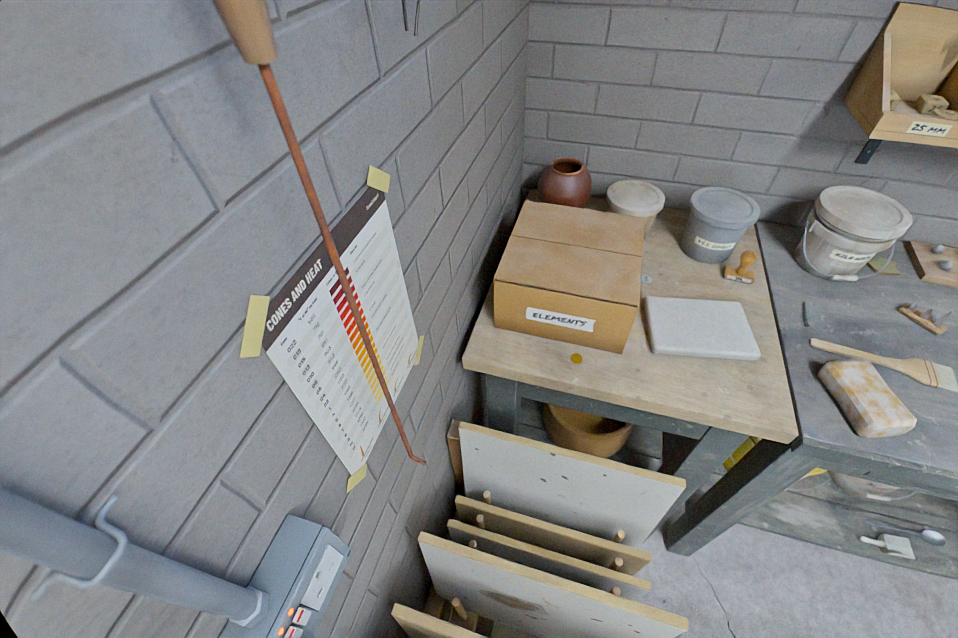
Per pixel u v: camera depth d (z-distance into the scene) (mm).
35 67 160
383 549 667
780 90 872
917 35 737
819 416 712
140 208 210
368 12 361
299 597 349
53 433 191
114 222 200
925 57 755
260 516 351
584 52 929
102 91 184
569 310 768
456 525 883
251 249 287
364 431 509
